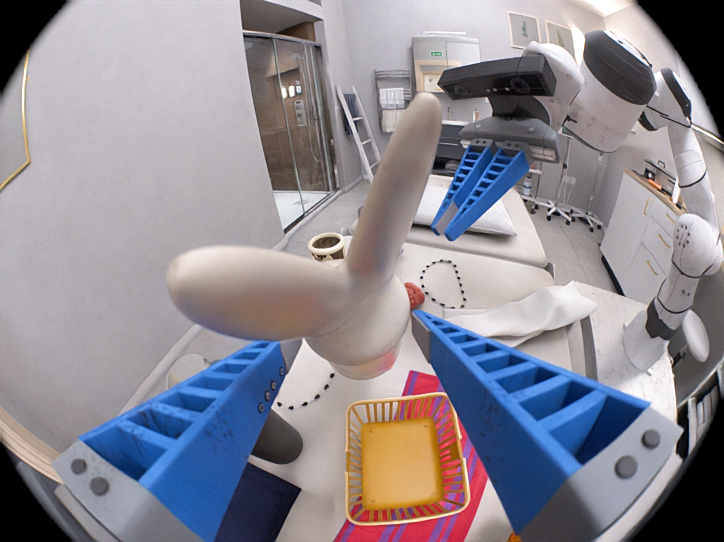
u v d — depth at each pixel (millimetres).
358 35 1909
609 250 1190
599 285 1177
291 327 56
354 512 212
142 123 706
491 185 171
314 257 527
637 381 224
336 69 2009
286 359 90
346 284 72
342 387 385
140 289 914
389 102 2285
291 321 53
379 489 237
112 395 708
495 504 179
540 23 941
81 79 280
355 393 374
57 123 279
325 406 359
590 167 1668
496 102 169
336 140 2442
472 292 524
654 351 205
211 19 701
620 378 258
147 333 962
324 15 1507
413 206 62
